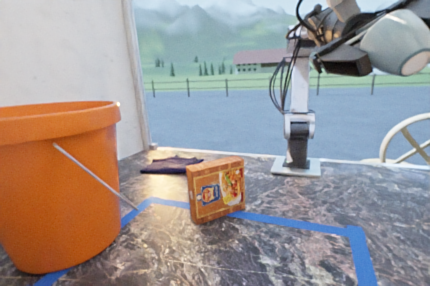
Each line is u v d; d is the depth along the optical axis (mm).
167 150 1078
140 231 510
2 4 582
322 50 331
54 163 346
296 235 478
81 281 388
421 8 269
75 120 345
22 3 626
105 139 411
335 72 323
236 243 462
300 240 463
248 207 586
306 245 449
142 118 1052
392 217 524
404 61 241
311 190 658
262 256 426
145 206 609
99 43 853
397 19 246
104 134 407
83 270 411
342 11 339
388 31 247
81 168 377
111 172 441
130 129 1020
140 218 558
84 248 417
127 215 572
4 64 596
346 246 442
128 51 977
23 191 340
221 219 541
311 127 750
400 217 523
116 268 412
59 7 708
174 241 475
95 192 408
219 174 521
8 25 596
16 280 395
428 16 248
